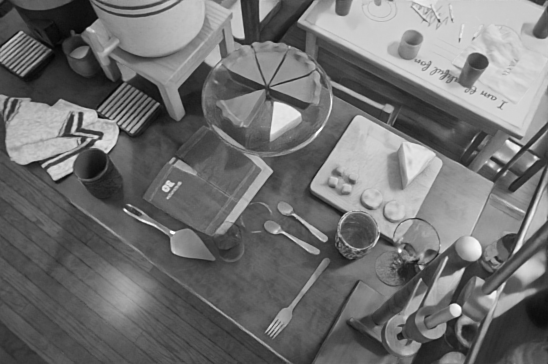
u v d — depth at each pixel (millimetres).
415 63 1517
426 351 1318
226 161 1019
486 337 822
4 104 1065
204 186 991
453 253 457
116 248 1760
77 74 1135
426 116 2046
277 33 1892
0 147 1040
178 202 973
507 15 1618
